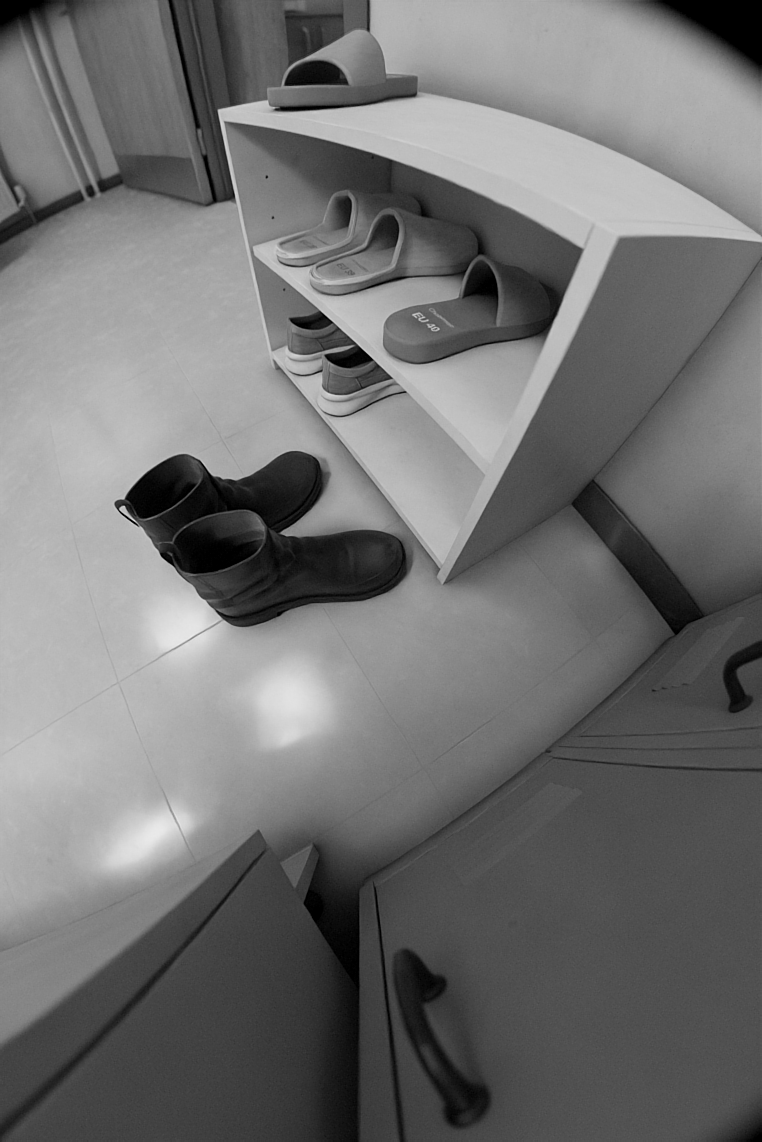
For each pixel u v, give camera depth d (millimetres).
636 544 520
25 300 963
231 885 216
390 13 240
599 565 567
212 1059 102
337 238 465
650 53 117
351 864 434
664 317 213
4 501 642
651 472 444
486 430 342
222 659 527
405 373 371
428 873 326
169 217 1117
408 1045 135
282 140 367
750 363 262
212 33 550
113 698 509
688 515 422
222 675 519
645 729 307
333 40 963
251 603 472
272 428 673
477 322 368
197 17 476
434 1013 151
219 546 455
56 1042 61
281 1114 100
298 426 673
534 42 183
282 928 234
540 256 384
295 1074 129
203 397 710
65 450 679
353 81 229
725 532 382
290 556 444
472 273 355
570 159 185
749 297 225
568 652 521
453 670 516
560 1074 82
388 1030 154
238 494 501
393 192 501
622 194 158
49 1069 52
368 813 456
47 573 582
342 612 548
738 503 350
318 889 424
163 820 452
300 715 499
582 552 575
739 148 135
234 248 958
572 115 233
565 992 120
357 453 590
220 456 653
